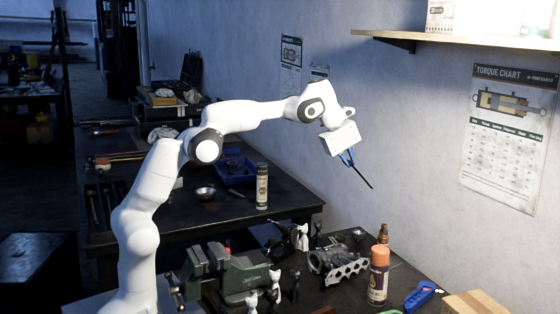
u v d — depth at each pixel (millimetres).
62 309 1522
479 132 1466
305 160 2635
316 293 1557
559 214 1252
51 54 5984
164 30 6119
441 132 1621
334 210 2379
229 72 3772
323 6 2283
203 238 3755
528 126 1308
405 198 1838
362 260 1697
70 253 2876
